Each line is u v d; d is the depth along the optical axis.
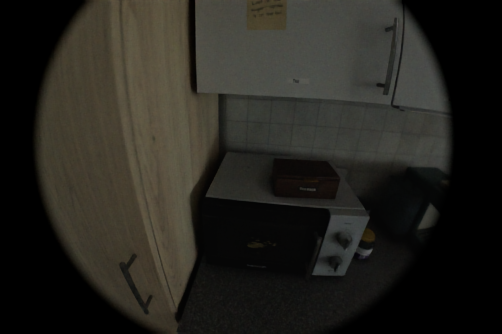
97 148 0.273
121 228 0.329
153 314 0.454
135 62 0.264
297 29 0.401
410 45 0.375
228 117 0.823
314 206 0.499
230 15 0.407
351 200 0.521
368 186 0.856
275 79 0.444
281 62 0.429
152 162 0.334
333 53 0.409
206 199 0.515
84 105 0.251
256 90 0.458
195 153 0.559
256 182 0.602
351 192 0.559
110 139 0.264
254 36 0.417
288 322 0.431
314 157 0.839
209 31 0.424
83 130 0.266
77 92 0.245
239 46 0.428
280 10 0.391
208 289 0.518
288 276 0.565
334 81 0.429
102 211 0.321
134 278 0.389
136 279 0.389
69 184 0.312
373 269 0.567
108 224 0.332
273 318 0.443
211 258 0.574
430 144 0.749
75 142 0.276
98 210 0.322
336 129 0.785
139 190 0.300
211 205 0.499
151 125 0.323
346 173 0.833
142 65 0.282
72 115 0.259
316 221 0.477
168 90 0.373
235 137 0.851
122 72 0.242
